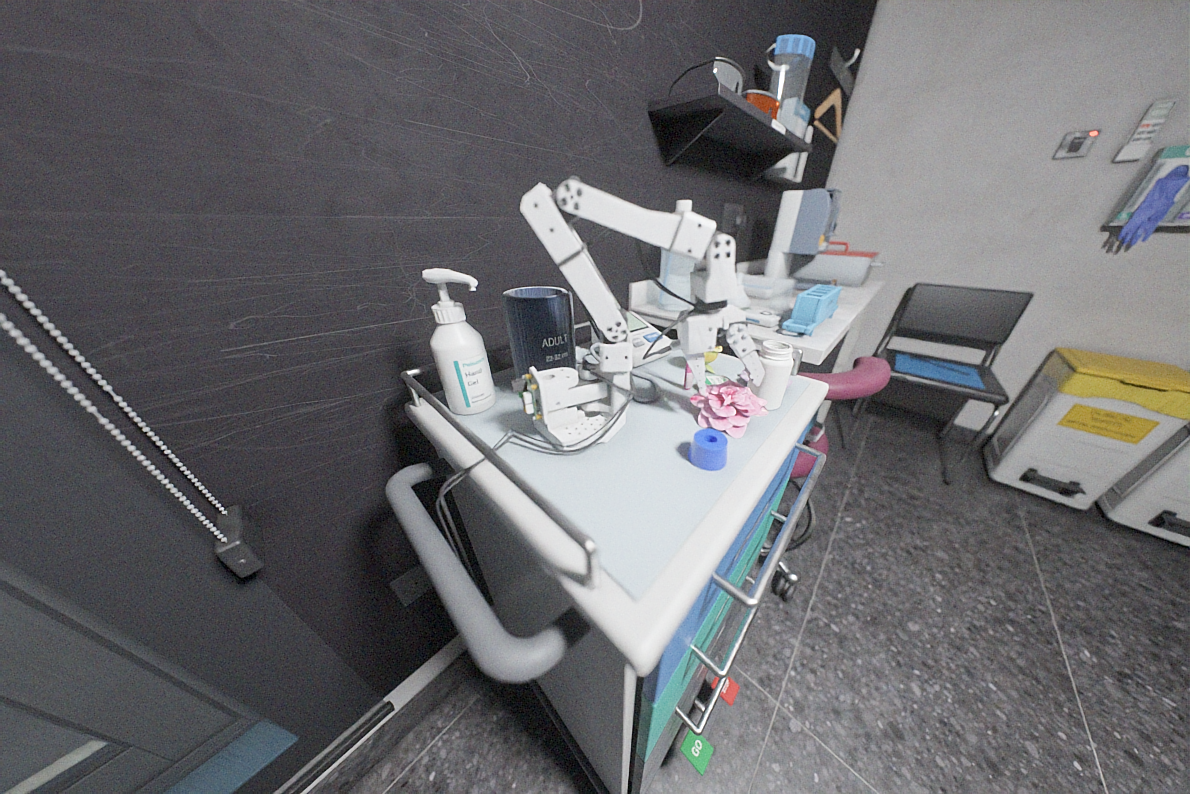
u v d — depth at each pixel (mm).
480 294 530
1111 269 1273
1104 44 1122
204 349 333
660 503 273
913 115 1472
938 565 1130
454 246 477
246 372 361
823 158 1586
